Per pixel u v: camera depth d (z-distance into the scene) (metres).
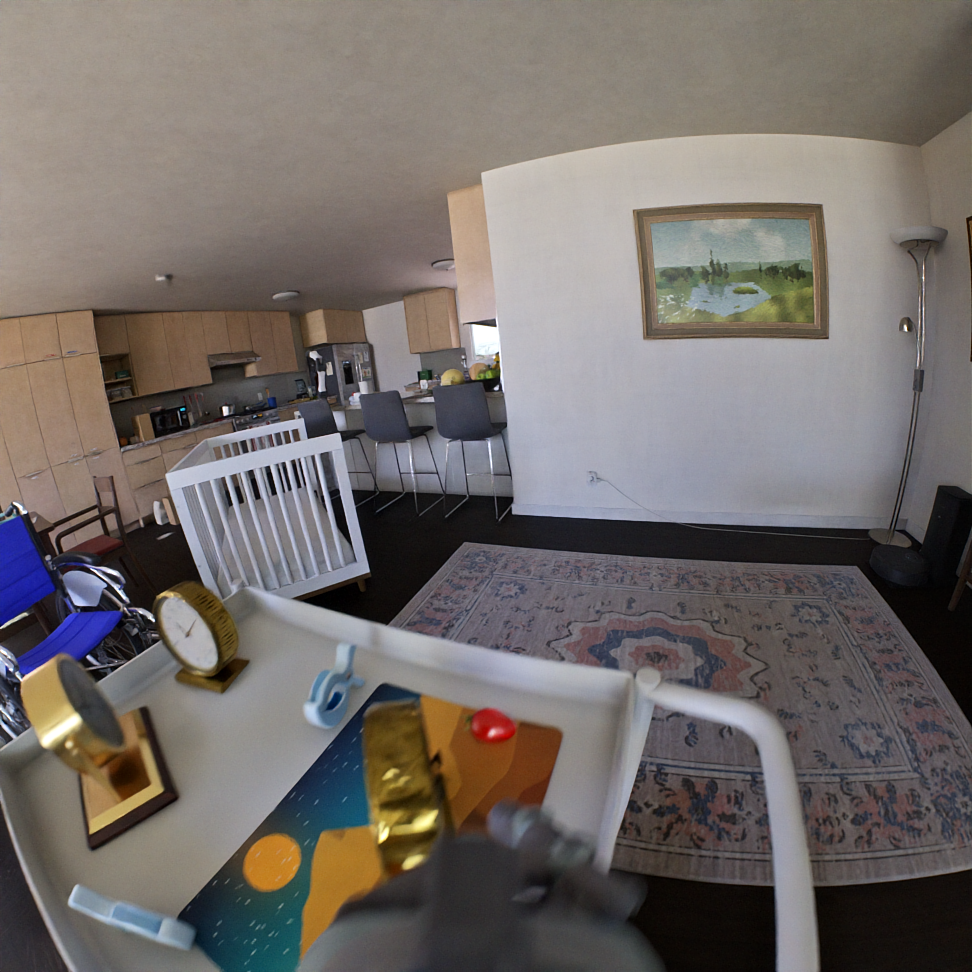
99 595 1.107
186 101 0.916
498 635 1.578
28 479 2.339
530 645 1.494
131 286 2.622
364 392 3.706
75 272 1.909
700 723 0.995
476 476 3.283
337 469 1.668
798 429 1.883
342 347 6.140
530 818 0.118
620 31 0.864
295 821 0.232
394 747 0.185
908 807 0.484
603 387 2.307
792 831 0.137
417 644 0.410
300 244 2.900
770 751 0.194
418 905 0.063
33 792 0.193
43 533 1.256
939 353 1.302
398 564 2.291
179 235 2.057
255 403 5.444
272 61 0.872
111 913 0.106
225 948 0.128
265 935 0.143
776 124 1.268
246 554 1.714
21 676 0.645
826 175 1.323
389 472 3.649
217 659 0.366
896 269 1.319
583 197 1.948
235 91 0.967
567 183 1.950
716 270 1.773
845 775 0.660
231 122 1.147
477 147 1.786
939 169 0.890
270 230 2.455
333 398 6.249
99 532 3.003
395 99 1.270
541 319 2.316
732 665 1.184
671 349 2.065
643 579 1.822
